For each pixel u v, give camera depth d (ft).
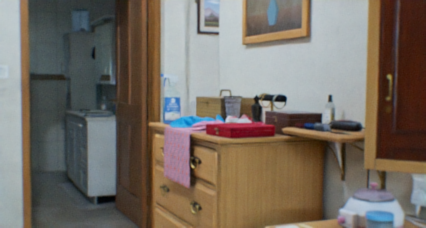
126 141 15.997
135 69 14.956
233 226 6.883
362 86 6.691
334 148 7.236
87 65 22.927
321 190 7.365
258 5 8.987
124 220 15.639
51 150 23.971
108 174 17.461
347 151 6.985
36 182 21.385
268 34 8.628
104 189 17.442
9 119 12.551
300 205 7.251
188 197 7.778
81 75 22.857
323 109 7.446
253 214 6.983
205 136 7.072
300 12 7.844
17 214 12.756
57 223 15.251
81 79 22.868
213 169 6.949
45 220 15.568
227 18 10.182
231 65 10.066
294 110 7.871
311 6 7.659
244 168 6.890
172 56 13.633
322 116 7.261
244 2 9.361
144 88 14.267
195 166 7.507
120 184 16.761
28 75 12.649
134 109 14.961
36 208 17.025
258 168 6.968
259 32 8.974
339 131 6.395
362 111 6.700
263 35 8.775
